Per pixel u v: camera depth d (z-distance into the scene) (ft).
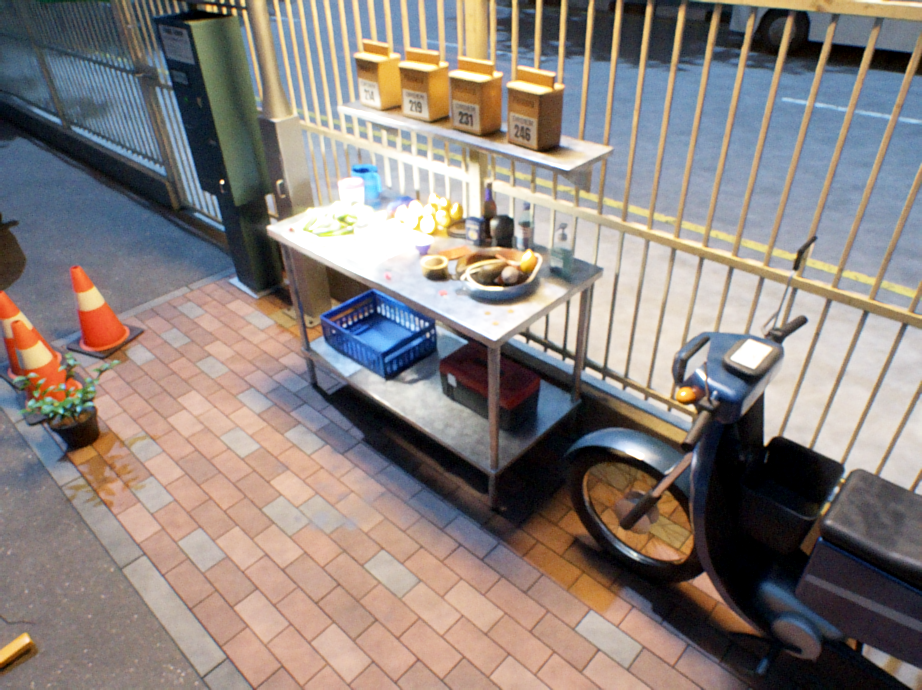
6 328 10.684
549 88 6.838
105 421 10.179
